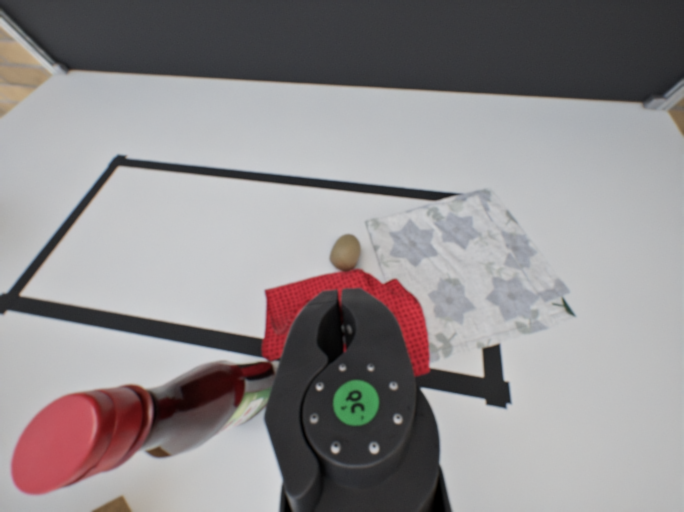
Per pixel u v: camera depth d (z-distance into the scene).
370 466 0.075
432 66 0.465
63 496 0.242
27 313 0.329
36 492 0.090
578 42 0.399
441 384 0.271
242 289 0.331
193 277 0.342
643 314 0.294
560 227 0.351
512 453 0.242
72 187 0.429
